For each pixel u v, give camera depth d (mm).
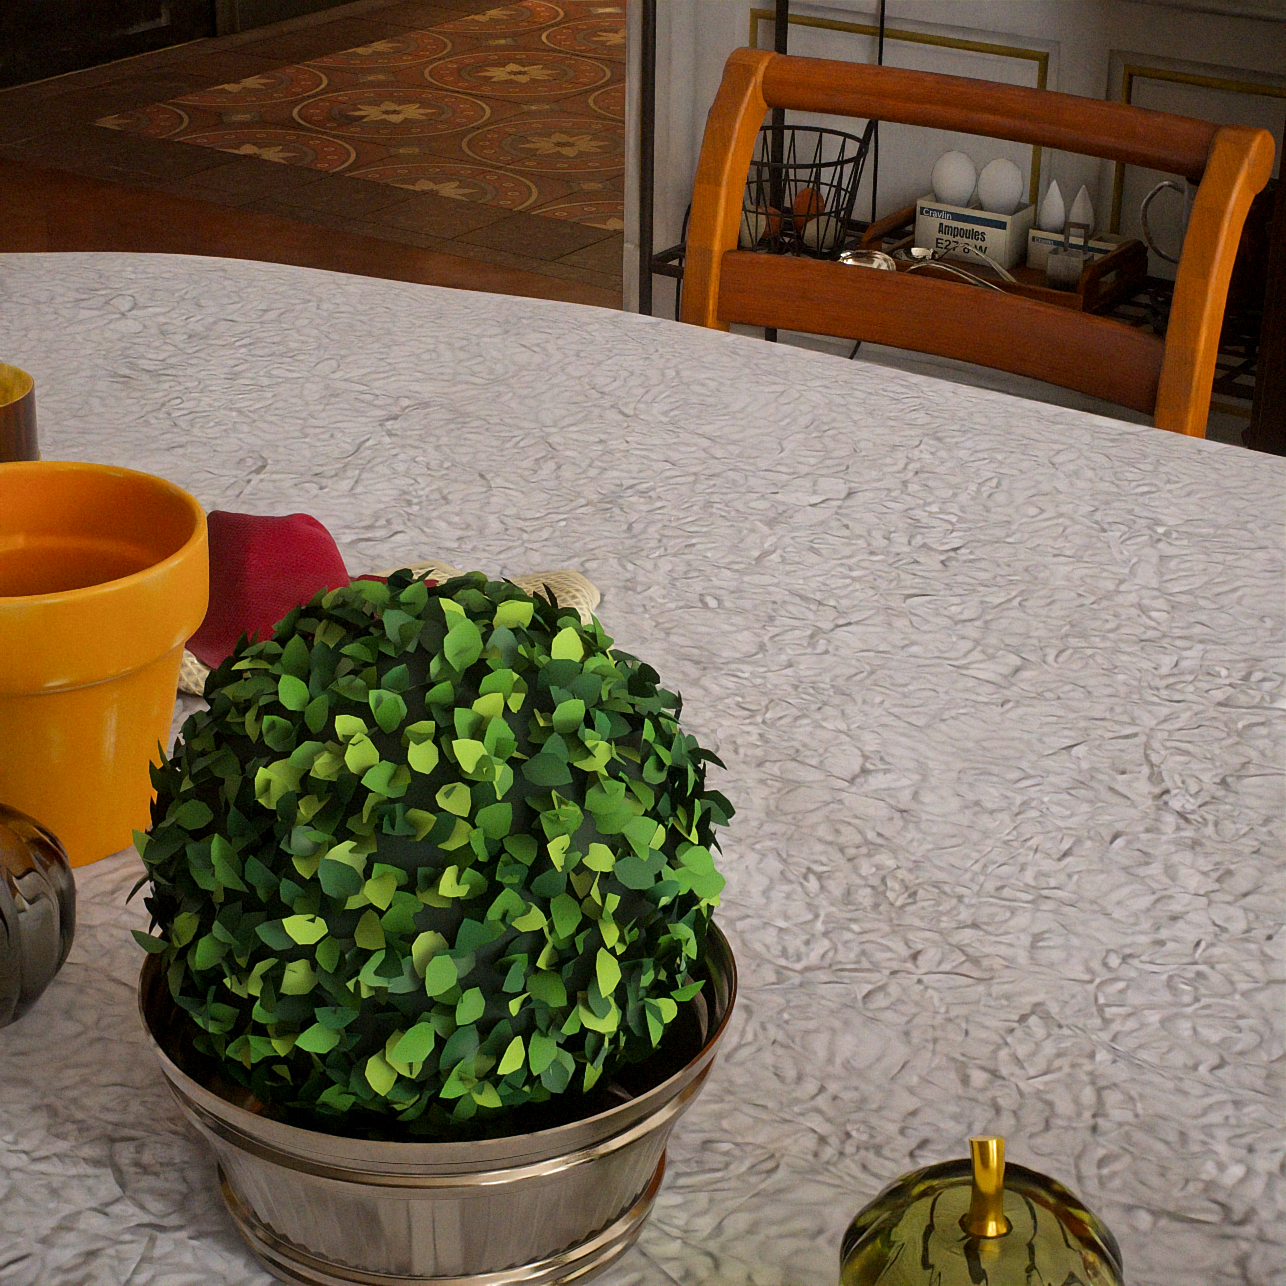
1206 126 1577
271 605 1238
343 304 1720
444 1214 794
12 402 1151
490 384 1587
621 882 773
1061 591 1330
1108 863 1088
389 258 4324
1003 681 1238
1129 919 1048
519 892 765
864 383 1590
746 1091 940
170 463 1471
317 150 4916
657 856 788
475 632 781
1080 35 3466
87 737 1036
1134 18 3417
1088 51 3467
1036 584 1337
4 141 4946
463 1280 816
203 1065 870
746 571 1348
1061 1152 910
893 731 1191
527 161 4866
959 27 3559
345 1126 802
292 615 812
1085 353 1624
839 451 1494
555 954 773
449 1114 788
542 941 770
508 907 754
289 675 775
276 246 4375
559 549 1370
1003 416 1543
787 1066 954
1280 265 2854
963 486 1449
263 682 795
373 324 1685
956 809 1127
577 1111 820
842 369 1613
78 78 5391
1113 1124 925
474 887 757
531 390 1578
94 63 5473
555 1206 806
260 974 772
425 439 1508
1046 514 1416
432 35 5779
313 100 5252
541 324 1685
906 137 3668
